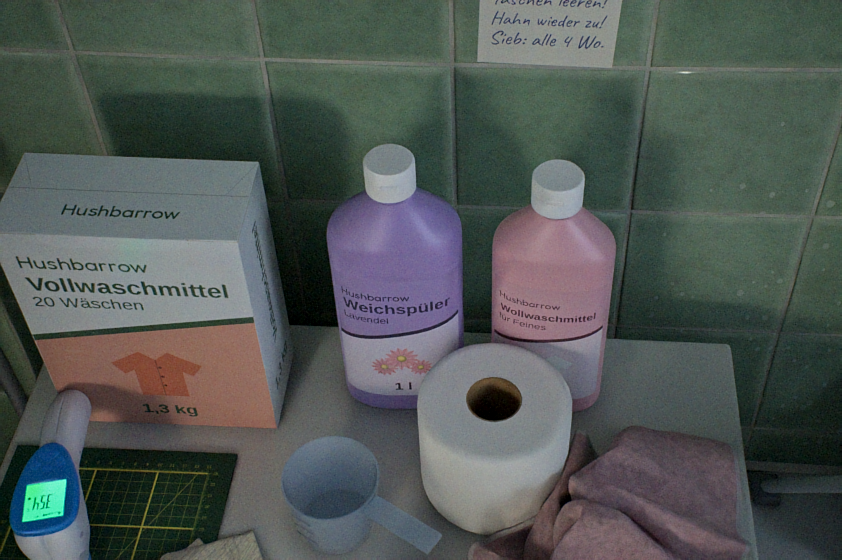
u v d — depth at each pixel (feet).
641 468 2.886
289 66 3.107
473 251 3.554
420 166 3.322
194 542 2.973
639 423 3.199
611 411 3.229
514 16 2.931
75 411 3.031
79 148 3.383
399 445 3.173
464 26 2.969
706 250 3.473
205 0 2.979
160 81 3.180
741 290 3.585
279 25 3.014
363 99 3.165
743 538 2.865
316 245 3.593
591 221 2.808
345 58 3.071
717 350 3.365
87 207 2.782
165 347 2.998
